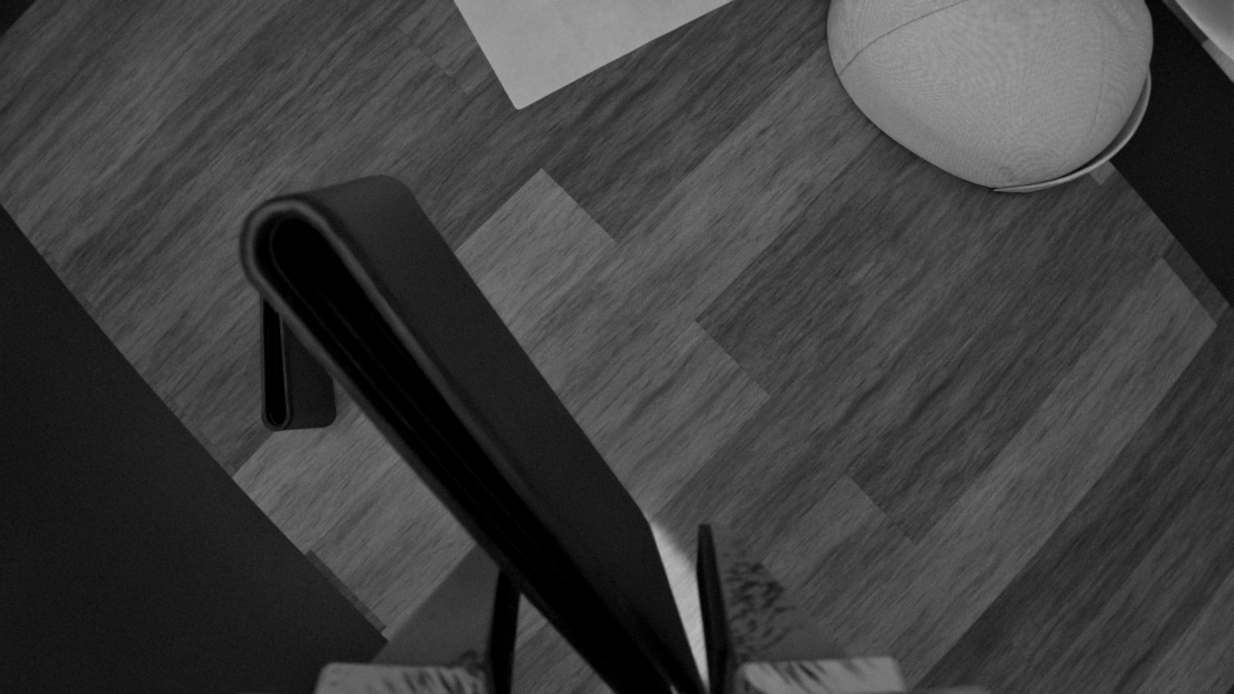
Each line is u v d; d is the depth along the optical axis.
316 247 0.159
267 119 0.540
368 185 0.174
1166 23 0.575
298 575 0.527
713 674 0.146
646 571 0.179
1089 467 0.550
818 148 0.554
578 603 0.155
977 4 0.454
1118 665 0.543
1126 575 0.547
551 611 0.143
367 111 0.543
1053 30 0.449
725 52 0.555
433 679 0.124
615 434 0.538
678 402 0.540
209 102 0.539
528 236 0.542
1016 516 0.546
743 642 0.137
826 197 0.552
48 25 0.537
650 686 0.158
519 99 0.547
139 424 0.528
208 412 0.527
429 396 0.158
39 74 0.535
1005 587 0.543
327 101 0.542
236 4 0.543
